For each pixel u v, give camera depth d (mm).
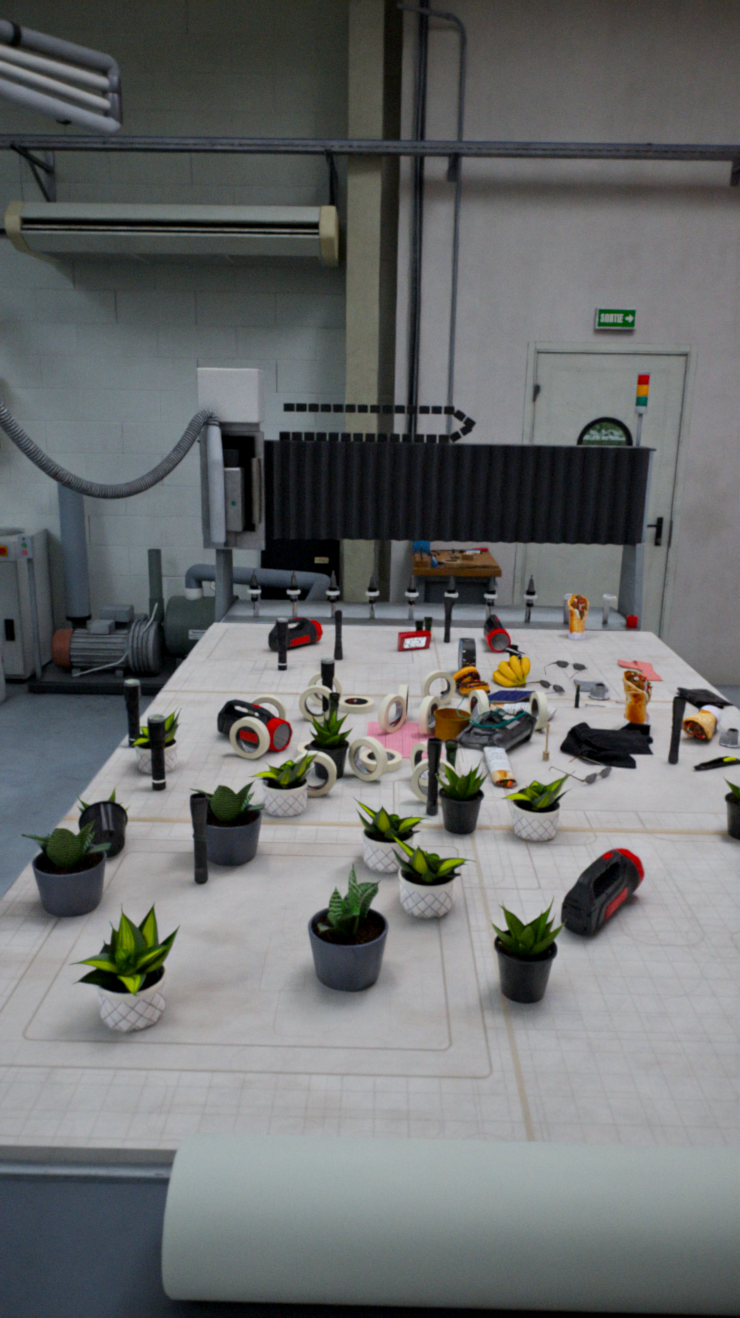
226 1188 1065
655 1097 1393
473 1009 1586
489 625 3948
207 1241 1040
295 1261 1037
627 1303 1045
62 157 5691
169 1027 1527
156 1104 1361
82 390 6046
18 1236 1186
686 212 5485
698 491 5902
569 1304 1049
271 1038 1505
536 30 5254
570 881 2014
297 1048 1483
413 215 5476
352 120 5252
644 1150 1126
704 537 5977
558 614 4823
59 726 5237
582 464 4532
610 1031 1537
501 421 5810
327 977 1624
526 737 2840
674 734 2653
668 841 2205
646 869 2071
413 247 5554
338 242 5545
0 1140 1291
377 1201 1057
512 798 2201
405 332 5683
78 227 5164
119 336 5957
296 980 1656
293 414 6063
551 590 6082
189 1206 1053
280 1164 1089
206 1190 1064
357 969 1606
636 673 2913
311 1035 1514
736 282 5580
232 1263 1038
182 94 5591
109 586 6378
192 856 2093
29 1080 1404
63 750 4887
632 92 5327
